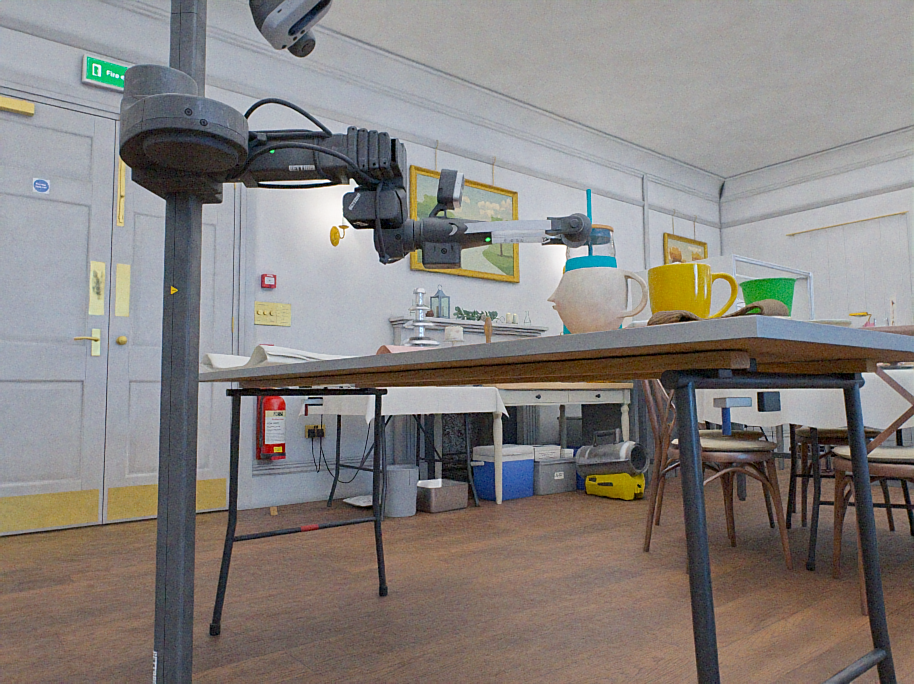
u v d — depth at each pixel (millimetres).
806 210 7134
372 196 854
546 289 5933
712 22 4451
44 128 3564
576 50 4795
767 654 1727
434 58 4886
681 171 7274
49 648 1822
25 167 3496
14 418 3382
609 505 4059
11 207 3439
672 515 3704
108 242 3712
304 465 4331
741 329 610
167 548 844
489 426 5556
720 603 2148
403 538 3181
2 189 3417
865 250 6661
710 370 805
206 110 721
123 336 3675
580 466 4518
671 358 840
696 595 762
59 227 3570
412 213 5001
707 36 4625
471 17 4361
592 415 5400
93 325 3635
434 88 5188
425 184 5123
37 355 3461
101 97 3716
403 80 5017
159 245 3886
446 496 3915
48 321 3507
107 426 3641
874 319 6570
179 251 875
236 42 4250
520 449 4413
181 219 879
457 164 5376
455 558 2780
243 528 3467
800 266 7158
